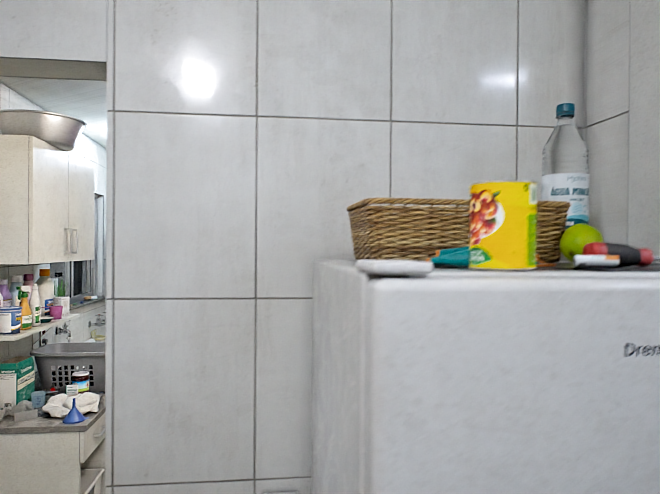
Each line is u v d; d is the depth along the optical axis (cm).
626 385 52.6
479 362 50.7
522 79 124.6
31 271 319.7
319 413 98.4
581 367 52.0
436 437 50.3
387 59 120.7
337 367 74.5
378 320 49.8
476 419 50.7
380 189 120.7
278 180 117.9
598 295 52.1
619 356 52.5
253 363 117.6
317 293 103.5
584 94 126.2
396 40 120.9
